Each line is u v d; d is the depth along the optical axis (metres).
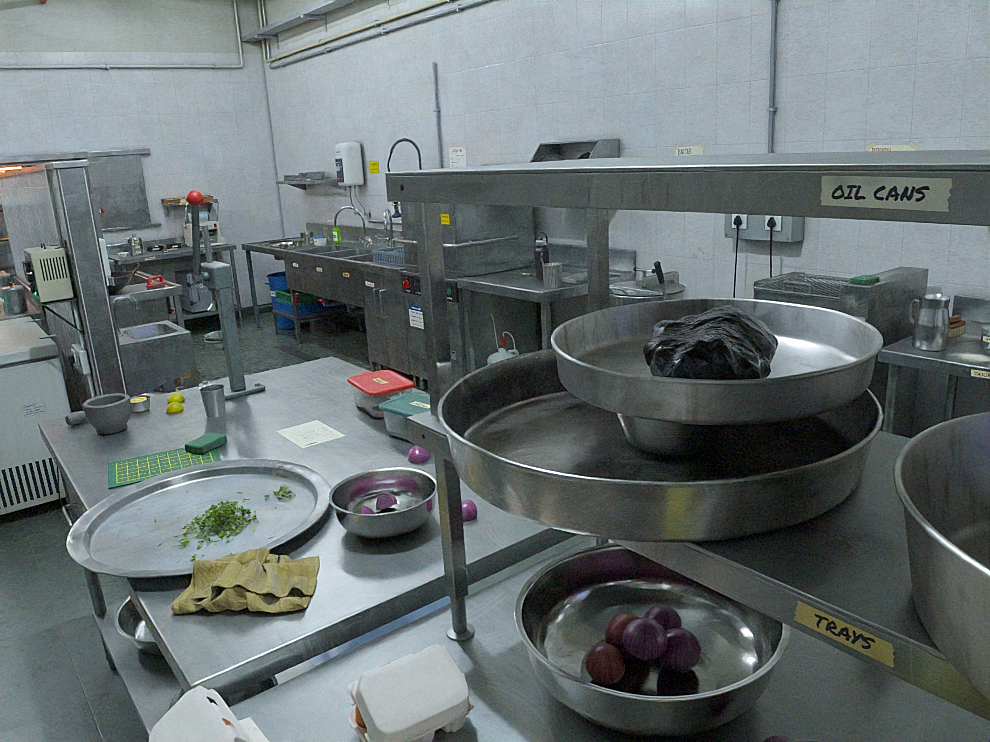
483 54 5.158
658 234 4.303
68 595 2.982
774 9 3.427
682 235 4.171
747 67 3.635
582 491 0.734
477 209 4.711
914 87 3.054
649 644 1.065
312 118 7.374
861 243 3.383
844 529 0.744
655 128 4.155
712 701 0.921
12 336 3.798
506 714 1.050
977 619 0.485
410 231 5.038
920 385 3.307
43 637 2.707
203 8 7.523
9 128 6.685
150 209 7.589
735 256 3.930
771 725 0.997
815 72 3.374
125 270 7.035
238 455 1.944
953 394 3.127
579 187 0.753
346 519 1.450
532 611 1.160
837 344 1.060
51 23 6.725
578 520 0.750
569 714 1.042
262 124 8.133
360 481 1.603
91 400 2.174
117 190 7.329
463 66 5.357
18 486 3.584
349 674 1.149
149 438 2.101
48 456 3.646
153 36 7.287
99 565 1.379
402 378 2.241
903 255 3.245
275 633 1.194
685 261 4.193
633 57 4.164
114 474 1.851
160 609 1.272
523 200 0.824
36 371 3.545
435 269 1.059
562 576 1.230
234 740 0.887
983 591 0.472
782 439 0.974
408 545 1.449
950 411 3.149
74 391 4.123
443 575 1.340
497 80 5.103
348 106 6.768
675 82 3.984
